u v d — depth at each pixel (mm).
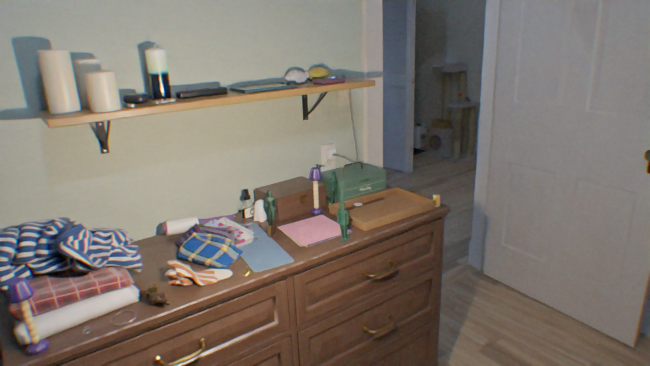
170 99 1332
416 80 6052
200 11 1456
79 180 1356
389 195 1775
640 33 1862
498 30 2459
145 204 1492
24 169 1263
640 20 1852
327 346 1464
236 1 1519
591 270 2253
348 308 1486
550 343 2221
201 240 1365
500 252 2714
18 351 953
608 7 1946
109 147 1386
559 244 2373
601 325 2262
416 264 1642
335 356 1508
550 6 2160
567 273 2367
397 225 1515
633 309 2111
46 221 1146
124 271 1166
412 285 1657
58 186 1325
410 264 1623
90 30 1283
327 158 1881
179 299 1131
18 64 1199
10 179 1248
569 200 2278
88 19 1274
